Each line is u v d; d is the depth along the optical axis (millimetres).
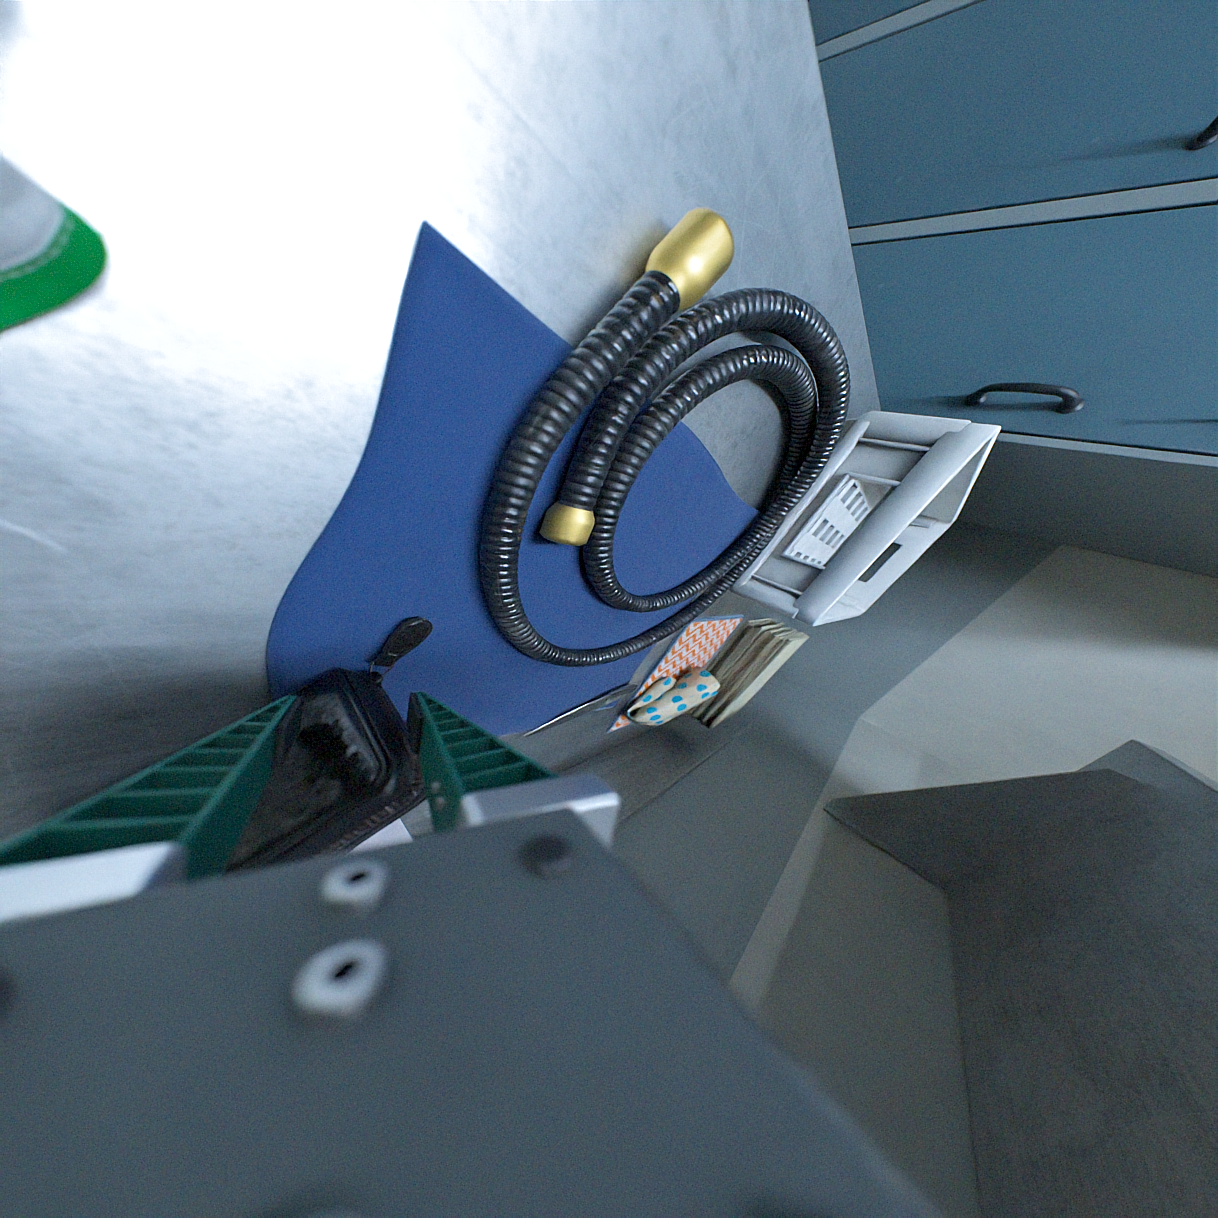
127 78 62
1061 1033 289
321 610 141
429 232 94
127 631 110
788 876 460
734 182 133
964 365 484
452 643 197
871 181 531
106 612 104
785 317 168
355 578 141
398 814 126
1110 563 794
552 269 116
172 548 104
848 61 539
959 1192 253
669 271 122
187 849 54
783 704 996
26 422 77
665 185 120
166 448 91
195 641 123
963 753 954
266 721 111
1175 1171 202
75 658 107
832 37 549
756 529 317
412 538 145
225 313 83
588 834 53
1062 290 431
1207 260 374
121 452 87
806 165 145
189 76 65
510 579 171
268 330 89
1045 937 359
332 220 84
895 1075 303
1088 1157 229
